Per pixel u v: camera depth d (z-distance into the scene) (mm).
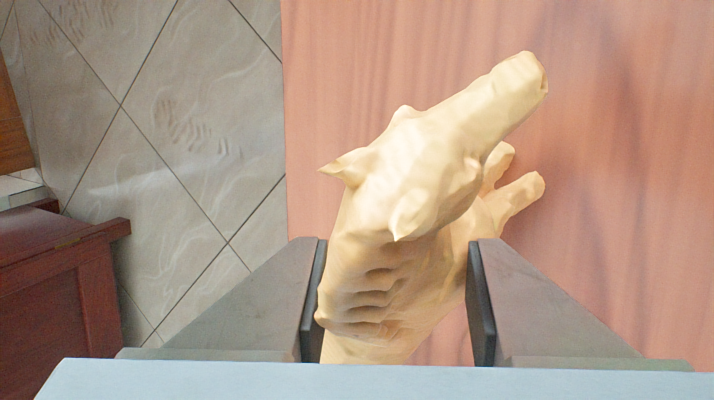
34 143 1652
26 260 1305
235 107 1257
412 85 222
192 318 1514
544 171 206
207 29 1239
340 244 85
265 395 76
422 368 79
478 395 75
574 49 191
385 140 84
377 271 95
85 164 1564
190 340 110
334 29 232
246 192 1306
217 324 113
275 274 128
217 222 1376
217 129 1299
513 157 210
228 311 117
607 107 191
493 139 92
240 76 1228
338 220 87
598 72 189
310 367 80
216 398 76
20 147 1627
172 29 1287
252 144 1261
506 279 124
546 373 78
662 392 75
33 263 1303
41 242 1391
